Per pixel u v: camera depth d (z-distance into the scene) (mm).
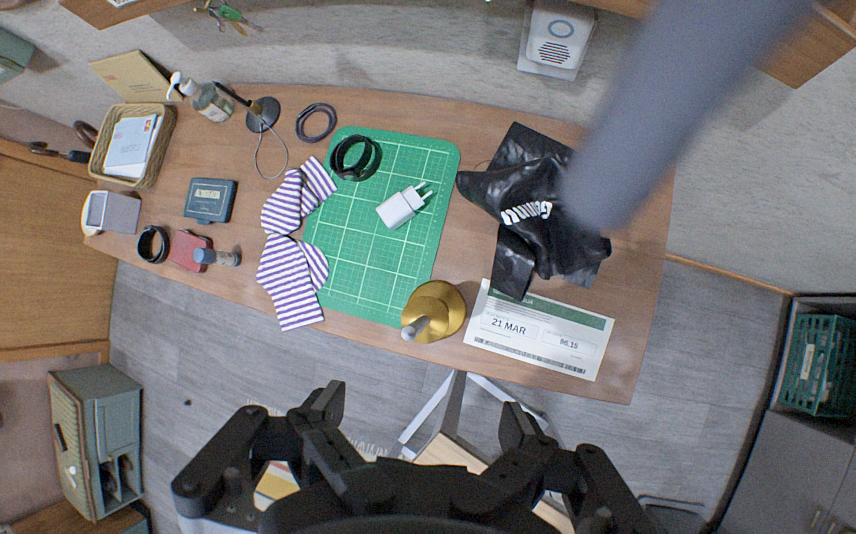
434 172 537
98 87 632
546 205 512
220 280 579
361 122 559
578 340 501
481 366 517
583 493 119
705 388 1183
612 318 497
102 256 1443
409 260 535
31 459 956
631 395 487
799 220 516
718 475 1145
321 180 555
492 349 516
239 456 94
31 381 1021
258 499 1388
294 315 553
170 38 432
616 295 498
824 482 625
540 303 510
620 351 493
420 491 94
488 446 1283
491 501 81
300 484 112
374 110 557
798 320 1020
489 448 1283
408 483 97
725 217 670
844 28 100
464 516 77
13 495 786
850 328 969
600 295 501
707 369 1186
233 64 526
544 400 1267
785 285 1024
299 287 546
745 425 1142
